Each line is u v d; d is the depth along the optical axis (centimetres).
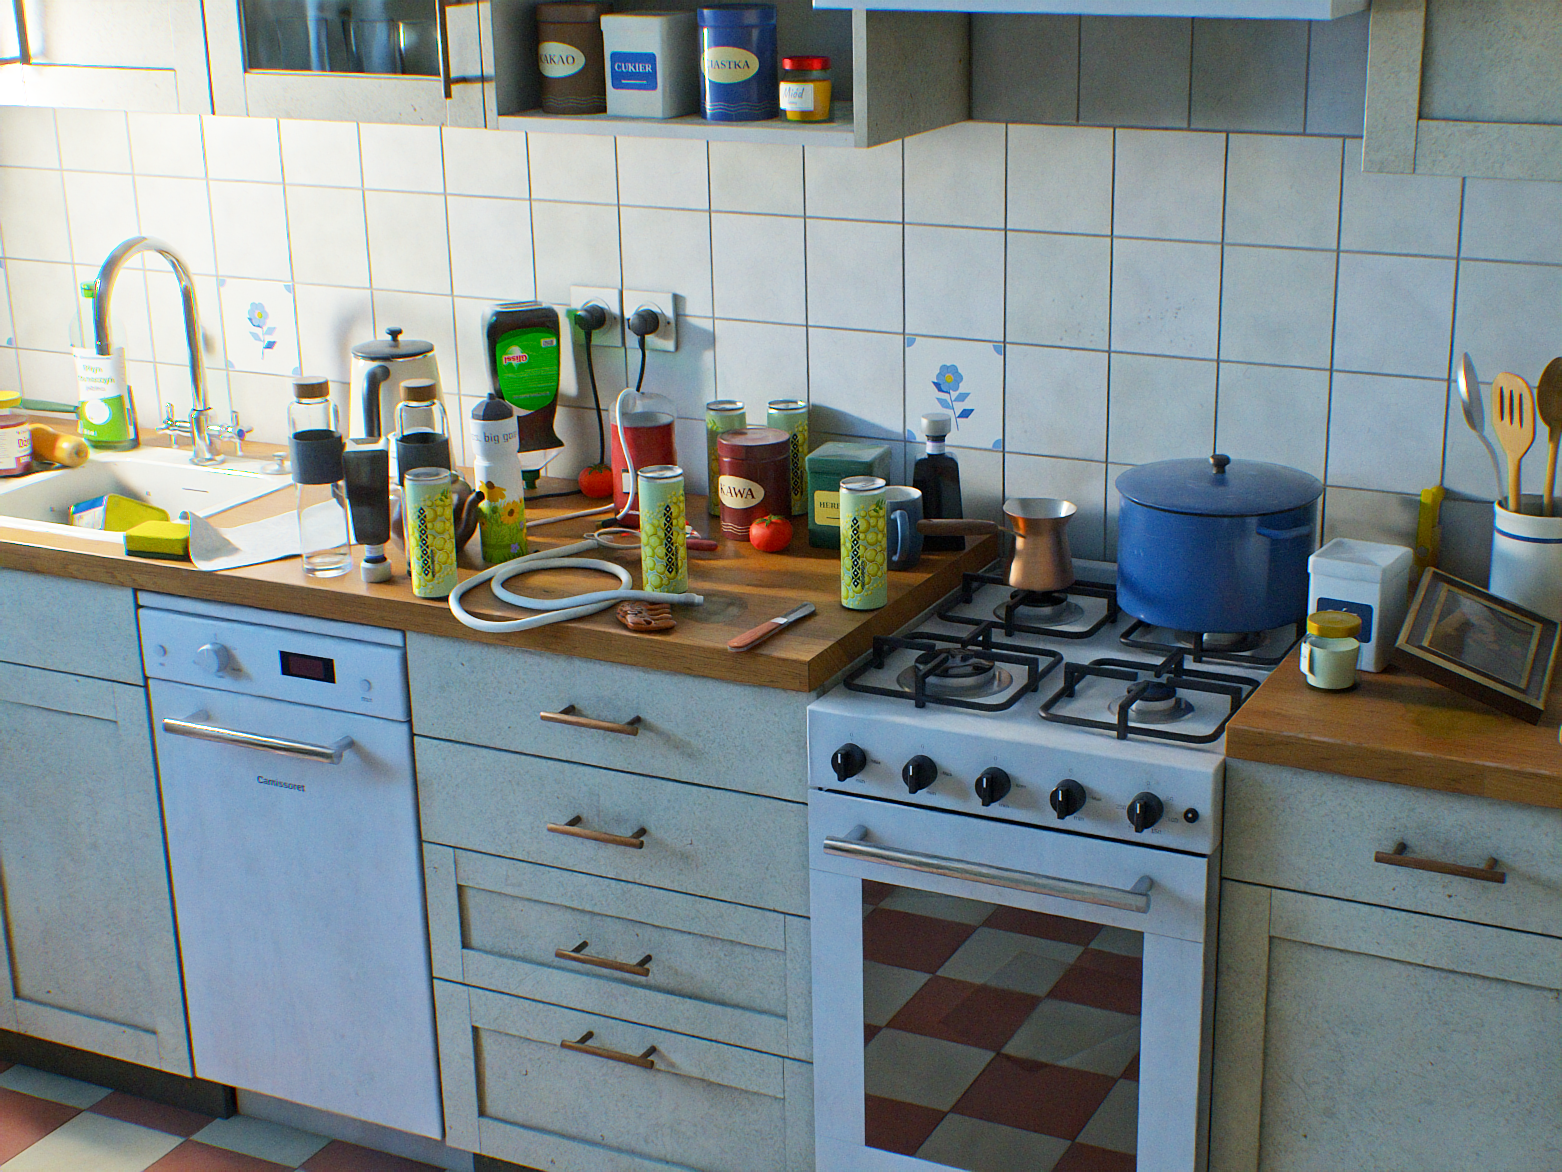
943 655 276.8
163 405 382.0
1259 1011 263.7
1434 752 244.0
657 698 286.2
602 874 298.5
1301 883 256.5
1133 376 308.1
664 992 300.4
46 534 326.3
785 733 279.7
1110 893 256.0
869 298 321.1
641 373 336.5
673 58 294.1
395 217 350.8
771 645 278.4
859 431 328.2
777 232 324.0
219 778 322.1
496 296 347.4
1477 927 249.2
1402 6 248.6
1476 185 281.7
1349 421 297.4
